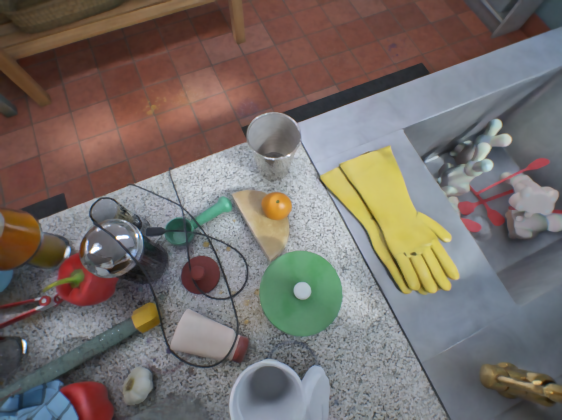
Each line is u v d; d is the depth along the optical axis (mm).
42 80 1720
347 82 1796
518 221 814
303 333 411
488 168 750
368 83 1795
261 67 1807
